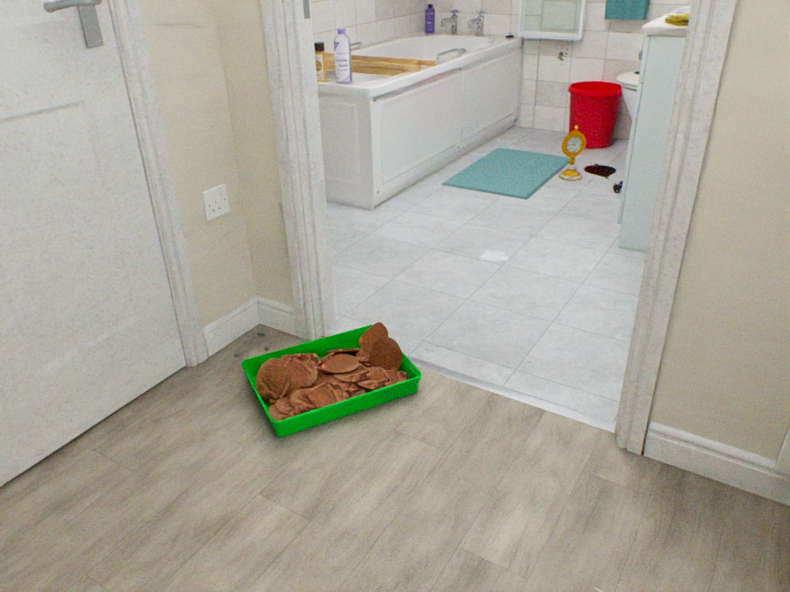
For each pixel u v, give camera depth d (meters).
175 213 1.727
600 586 1.250
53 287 1.501
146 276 1.719
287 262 1.963
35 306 1.474
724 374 1.382
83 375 1.626
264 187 1.880
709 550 1.317
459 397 1.771
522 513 1.412
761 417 1.378
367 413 1.721
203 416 1.725
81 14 1.397
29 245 1.428
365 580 1.274
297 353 1.816
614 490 1.464
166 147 1.652
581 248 2.585
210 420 1.710
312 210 1.856
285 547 1.348
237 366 1.924
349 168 2.966
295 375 1.773
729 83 1.150
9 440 1.497
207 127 1.772
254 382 1.849
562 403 1.738
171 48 1.614
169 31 1.598
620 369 1.867
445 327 2.088
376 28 3.829
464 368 1.889
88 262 1.563
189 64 1.672
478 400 1.758
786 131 1.135
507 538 1.355
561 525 1.381
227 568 1.306
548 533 1.363
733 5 1.084
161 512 1.438
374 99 2.776
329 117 2.904
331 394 1.718
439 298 2.256
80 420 1.650
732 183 1.216
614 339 2.004
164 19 1.578
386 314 2.169
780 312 1.268
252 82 1.736
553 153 3.703
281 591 1.257
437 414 1.710
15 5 1.289
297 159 1.764
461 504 1.438
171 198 1.704
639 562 1.296
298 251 1.904
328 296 2.041
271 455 1.589
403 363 1.851
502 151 3.723
